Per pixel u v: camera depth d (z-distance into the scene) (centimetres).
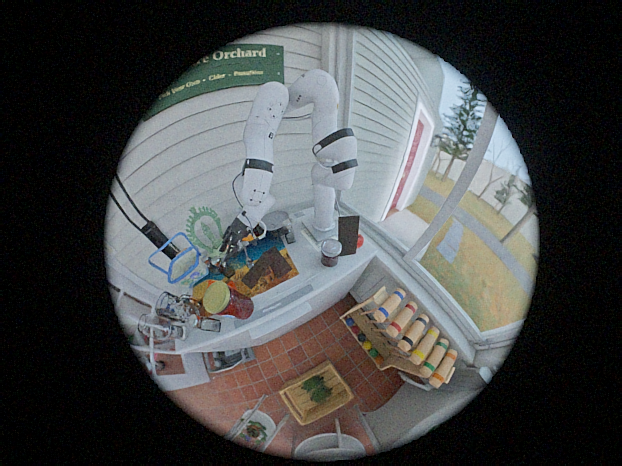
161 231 31.1
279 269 41.3
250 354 62.7
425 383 37.1
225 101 19.6
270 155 21.2
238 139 36.0
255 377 52.0
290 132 47.3
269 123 16.8
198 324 16.8
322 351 75.5
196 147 25.7
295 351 74.4
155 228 26.5
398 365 45.9
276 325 29.6
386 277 61.2
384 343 66.6
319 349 76.7
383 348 70.1
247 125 15.6
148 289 30.0
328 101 17.5
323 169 35.0
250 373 53.6
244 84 17.3
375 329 70.0
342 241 43.4
